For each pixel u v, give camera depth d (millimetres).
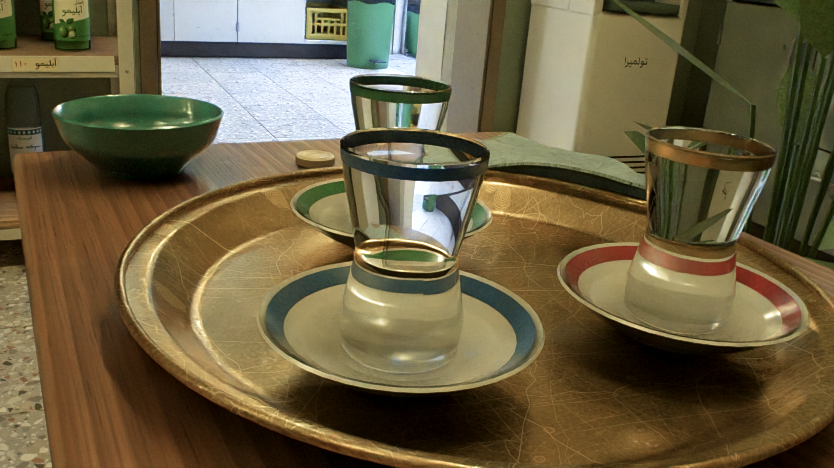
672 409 288
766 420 265
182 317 317
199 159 561
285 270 382
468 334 309
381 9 4637
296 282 316
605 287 361
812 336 324
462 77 2424
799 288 366
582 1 2013
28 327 1424
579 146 2095
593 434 269
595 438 266
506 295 319
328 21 4987
